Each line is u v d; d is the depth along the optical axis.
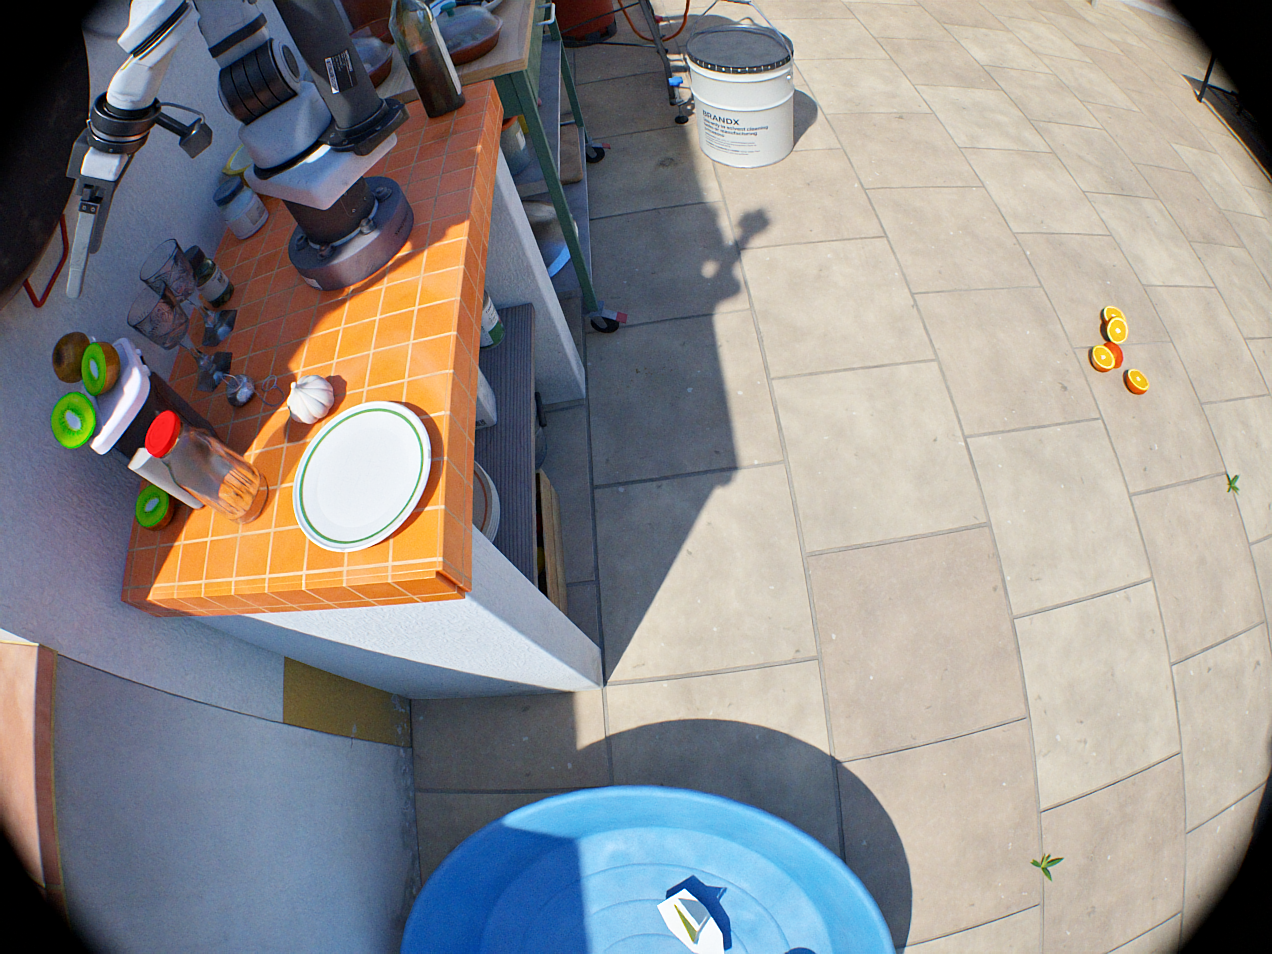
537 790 1.269
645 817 1.125
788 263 1.741
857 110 2.028
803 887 1.066
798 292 1.693
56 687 0.467
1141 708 1.088
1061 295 1.575
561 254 1.621
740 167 1.939
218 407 0.701
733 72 1.600
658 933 1.079
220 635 0.805
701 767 1.242
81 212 0.344
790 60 1.620
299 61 1.067
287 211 0.857
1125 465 1.337
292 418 0.667
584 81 2.326
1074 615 1.221
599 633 1.398
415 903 0.971
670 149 2.033
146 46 0.280
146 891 0.490
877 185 1.839
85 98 0.437
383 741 1.225
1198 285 1.519
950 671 1.234
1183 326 1.467
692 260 1.793
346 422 0.633
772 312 1.676
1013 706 1.172
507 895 1.147
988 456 1.418
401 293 0.717
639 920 1.097
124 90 0.302
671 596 1.405
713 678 1.317
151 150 0.664
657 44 1.843
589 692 1.343
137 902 0.465
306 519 0.590
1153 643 1.142
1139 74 2.107
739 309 1.697
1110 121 1.919
